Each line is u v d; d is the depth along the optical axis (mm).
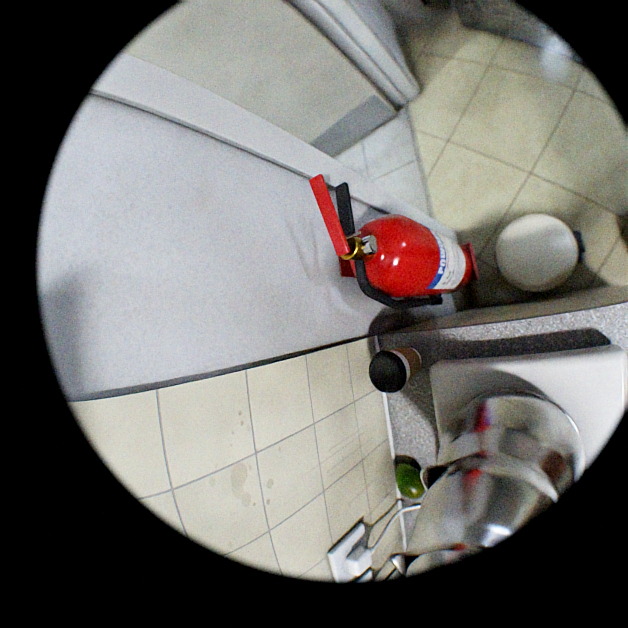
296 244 445
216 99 358
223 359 307
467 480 201
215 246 330
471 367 383
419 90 1481
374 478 453
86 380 197
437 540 166
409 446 495
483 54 1285
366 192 657
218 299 319
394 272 423
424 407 485
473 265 692
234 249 351
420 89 1501
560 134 1074
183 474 232
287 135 467
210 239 327
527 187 1156
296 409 361
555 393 313
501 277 1206
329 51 1109
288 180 463
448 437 301
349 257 383
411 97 1511
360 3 1088
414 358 460
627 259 909
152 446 219
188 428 250
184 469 234
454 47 1382
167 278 277
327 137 1663
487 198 1261
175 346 268
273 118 1425
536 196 1132
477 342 439
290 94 1296
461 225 1329
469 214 1309
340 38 1097
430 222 1024
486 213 1261
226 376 296
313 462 360
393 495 485
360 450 442
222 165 362
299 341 404
